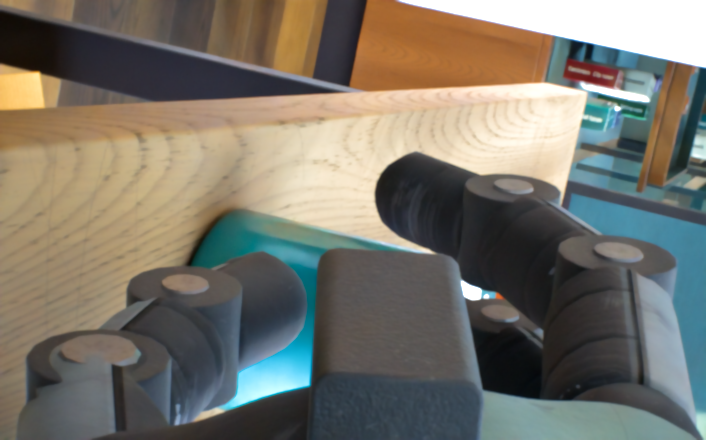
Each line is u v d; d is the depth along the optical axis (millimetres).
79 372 217
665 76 2841
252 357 263
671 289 218
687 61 2066
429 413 124
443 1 2150
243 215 562
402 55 2966
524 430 150
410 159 265
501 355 245
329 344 129
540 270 226
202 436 153
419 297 140
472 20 2917
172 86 1335
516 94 1082
